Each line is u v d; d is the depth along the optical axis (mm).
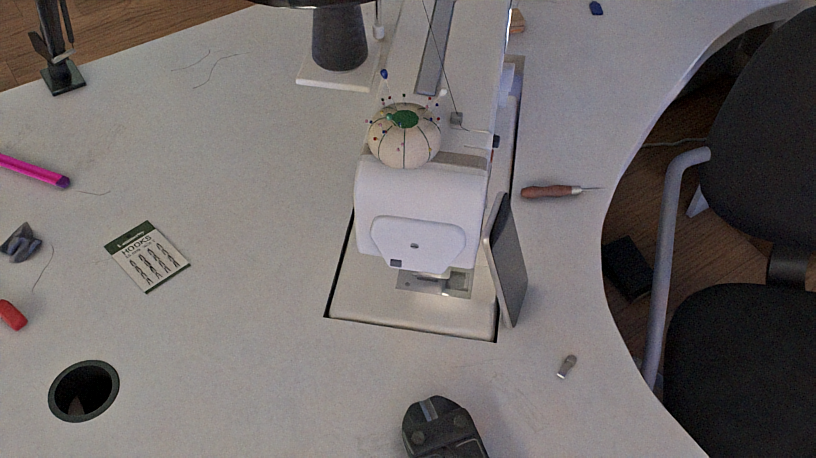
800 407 1133
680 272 1823
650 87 1114
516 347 830
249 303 858
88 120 1042
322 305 859
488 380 804
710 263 1843
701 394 1153
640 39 1187
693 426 1122
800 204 1168
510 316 823
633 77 1128
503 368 813
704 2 1255
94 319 840
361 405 782
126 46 2323
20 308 847
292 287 874
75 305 851
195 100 1073
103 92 1080
